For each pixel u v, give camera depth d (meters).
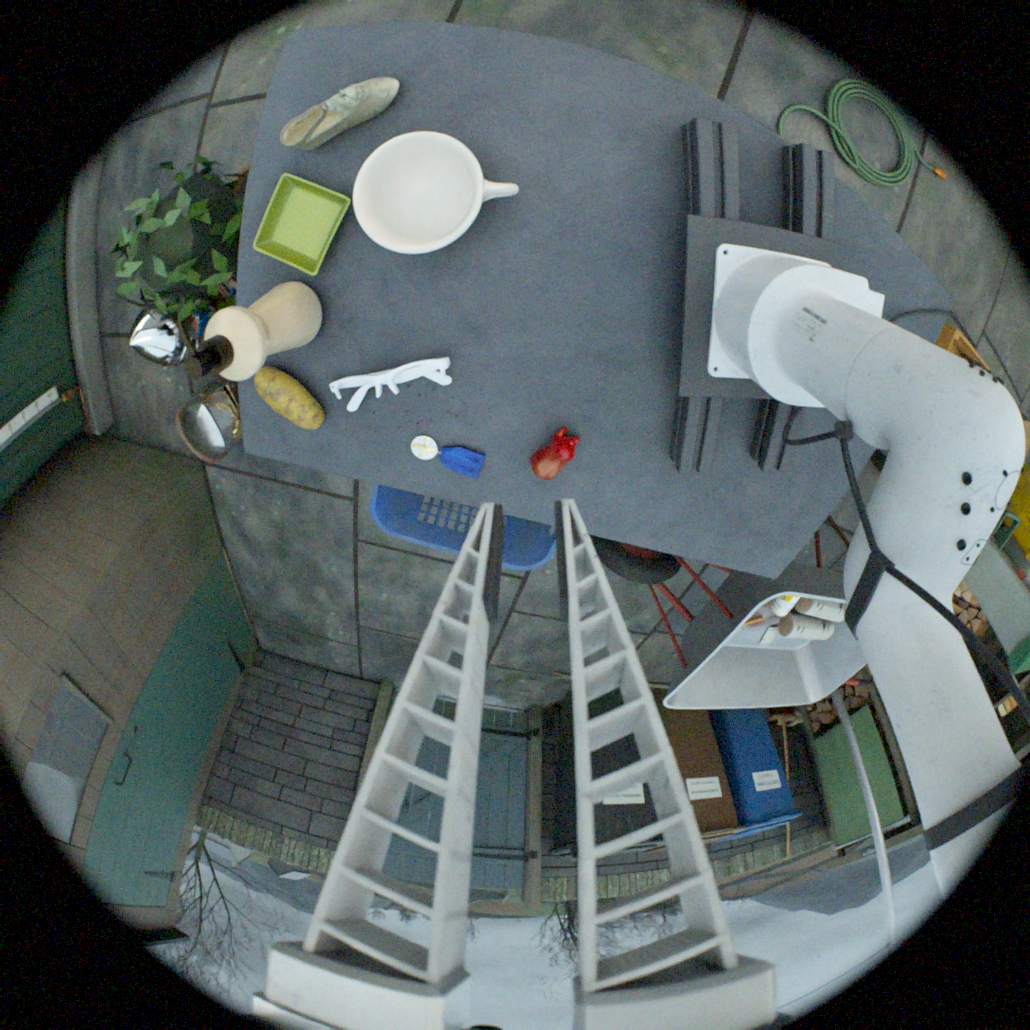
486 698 2.508
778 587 0.872
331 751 2.013
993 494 0.098
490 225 0.313
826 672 1.290
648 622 1.930
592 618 0.074
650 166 0.265
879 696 1.885
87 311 0.807
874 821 0.935
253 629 2.165
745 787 1.898
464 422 0.451
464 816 0.052
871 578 0.167
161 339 0.734
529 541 1.356
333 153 0.253
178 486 1.230
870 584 0.168
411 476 0.501
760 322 0.251
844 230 0.266
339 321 0.372
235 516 1.558
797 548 0.564
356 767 1.994
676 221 0.299
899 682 0.141
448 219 0.295
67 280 0.652
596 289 0.351
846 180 0.638
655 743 0.054
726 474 0.483
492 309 0.368
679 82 0.199
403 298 0.359
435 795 1.954
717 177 0.241
